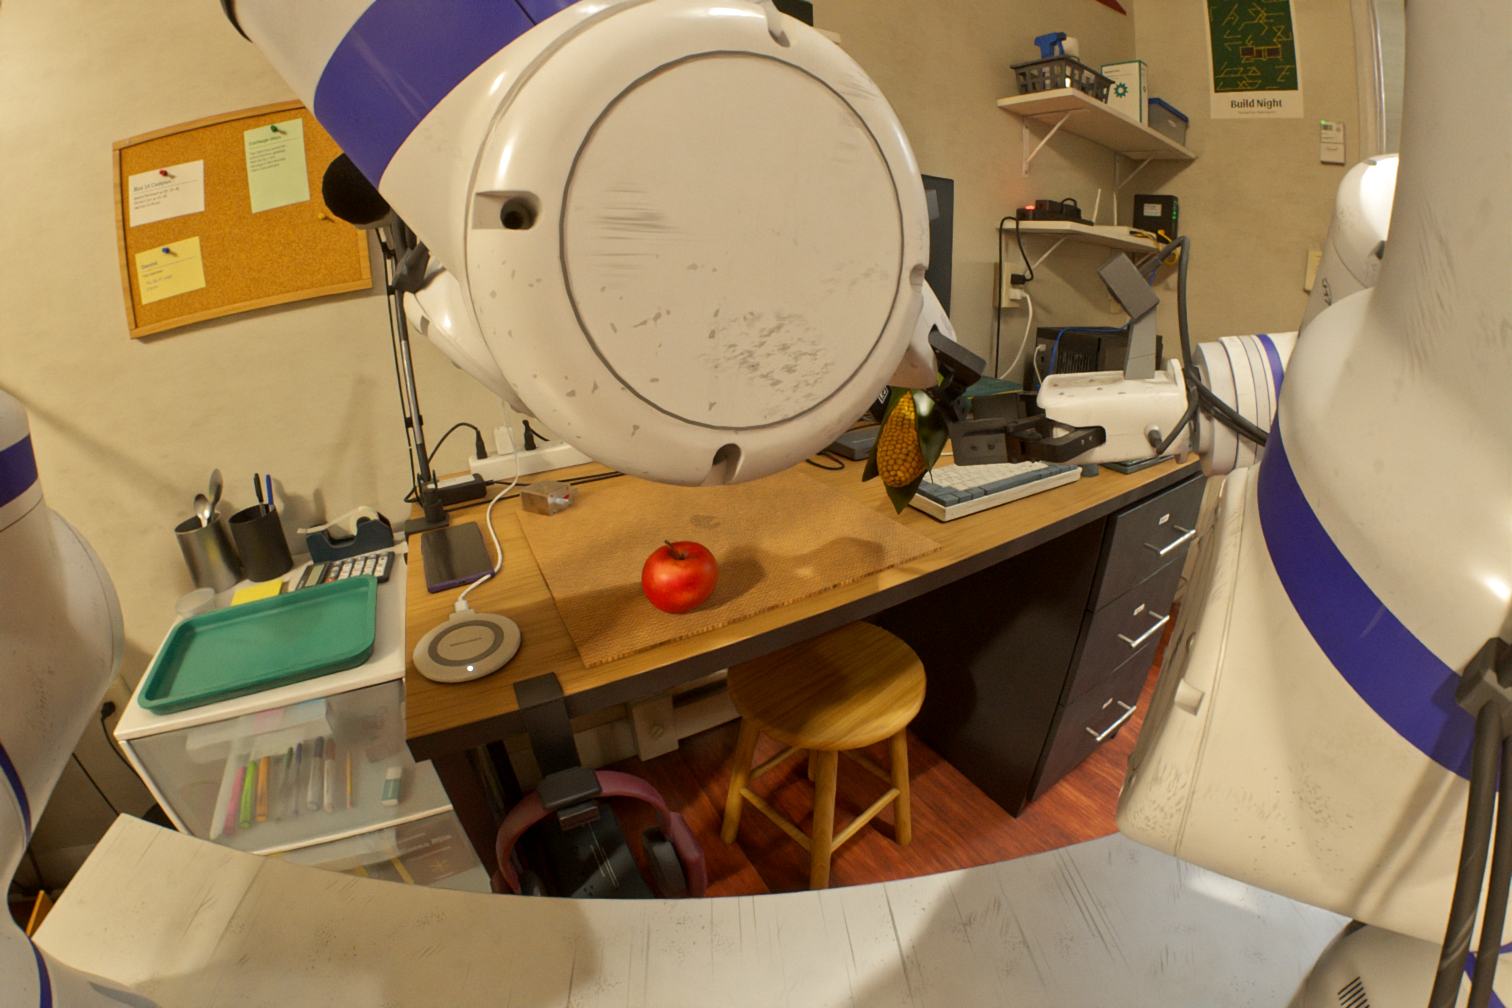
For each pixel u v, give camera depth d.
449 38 0.084
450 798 0.420
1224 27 1.122
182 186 0.539
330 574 0.709
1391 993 0.123
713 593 0.545
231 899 0.250
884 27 1.000
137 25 0.402
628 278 0.093
